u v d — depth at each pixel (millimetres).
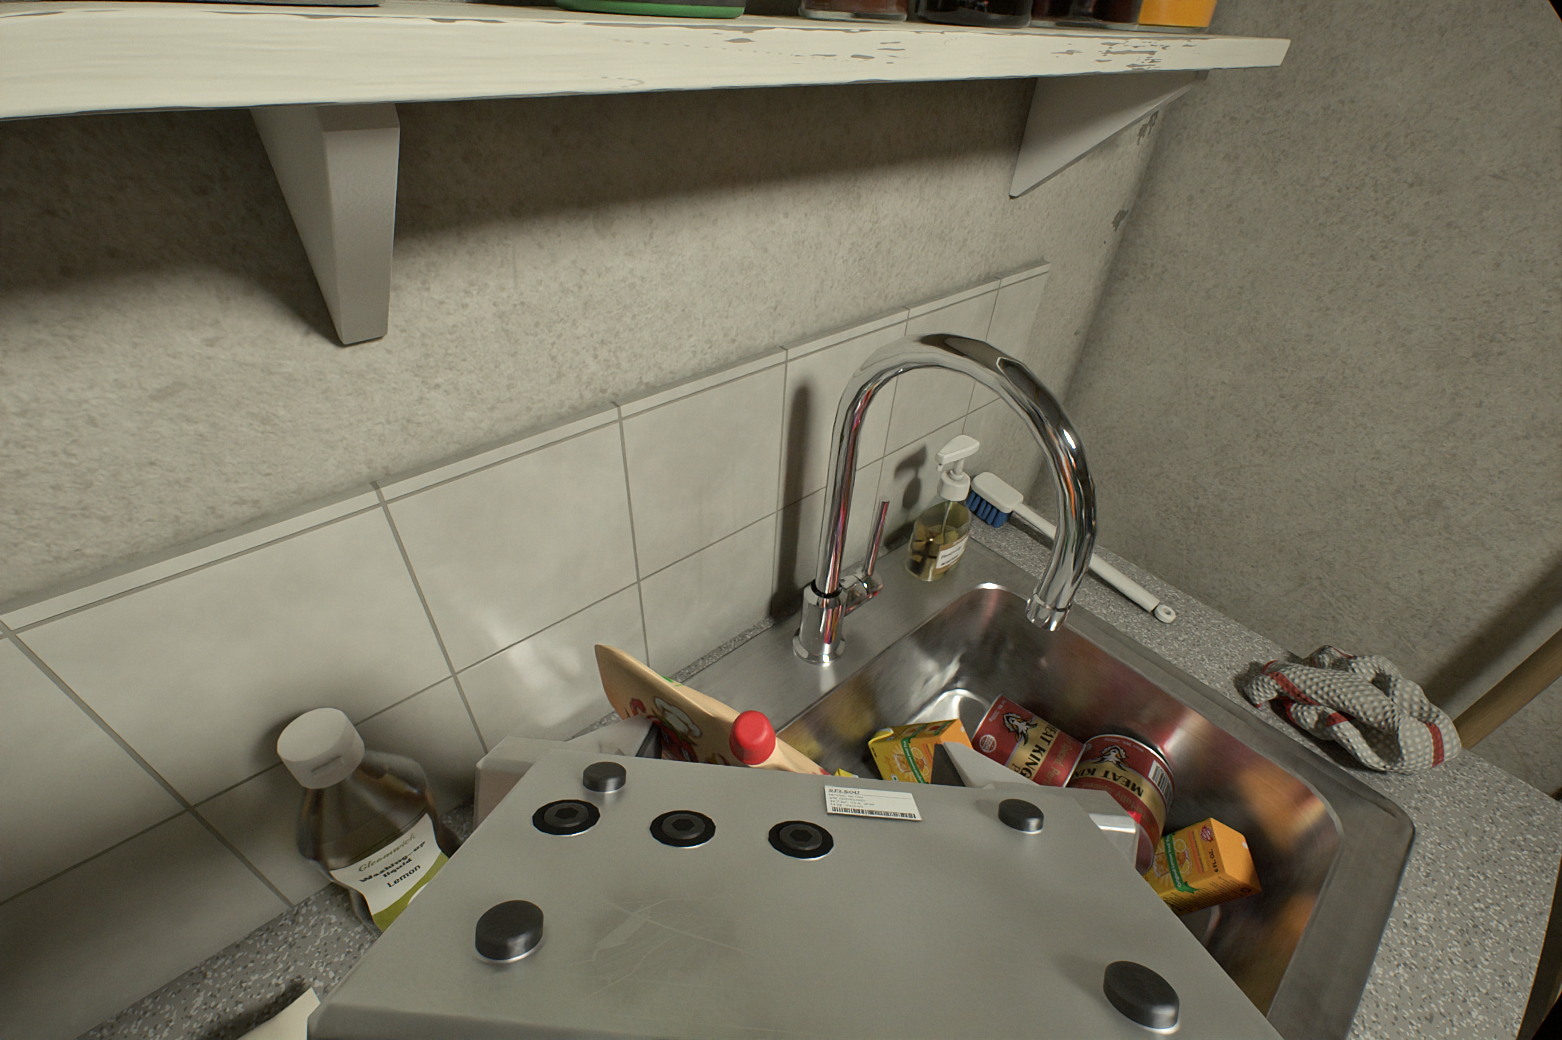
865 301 556
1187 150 744
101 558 292
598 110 337
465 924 62
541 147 328
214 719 353
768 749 124
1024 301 724
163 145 242
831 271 511
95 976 383
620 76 194
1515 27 534
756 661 642
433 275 324
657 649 591
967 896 72
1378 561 752
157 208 249
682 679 624
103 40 128
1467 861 514
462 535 399
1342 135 644
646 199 379
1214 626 705
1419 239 630
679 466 494
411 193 301
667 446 476
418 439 360
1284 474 792
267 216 271
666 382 457
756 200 430
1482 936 470
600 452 438
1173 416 866
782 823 84
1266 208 710
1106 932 68
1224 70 693
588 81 189
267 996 416
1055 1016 56
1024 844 84
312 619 362
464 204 318
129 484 286
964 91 509
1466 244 608
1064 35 322
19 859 323
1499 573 676
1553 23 511
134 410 274
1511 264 591
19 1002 358
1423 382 666
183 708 340
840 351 553
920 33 261
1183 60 412
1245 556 862
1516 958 458
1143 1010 56
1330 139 651
